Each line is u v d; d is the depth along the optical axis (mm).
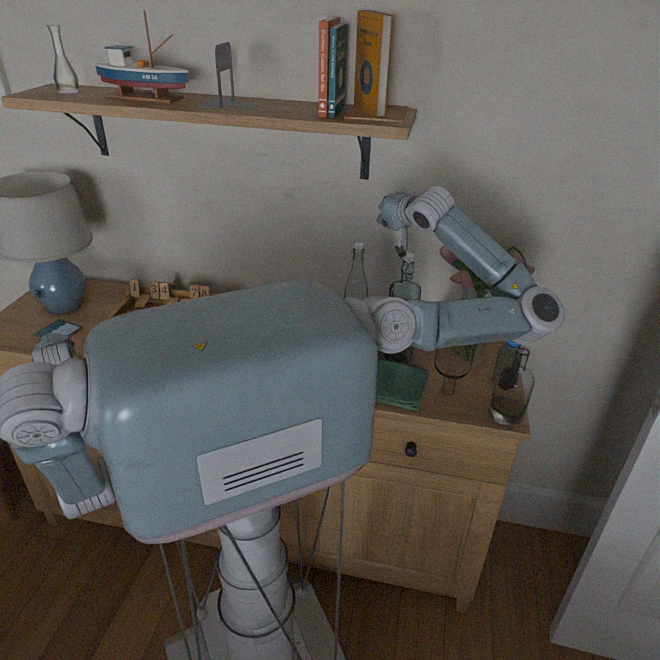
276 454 824
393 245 1557
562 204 1398
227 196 1583
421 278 1595
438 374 1444
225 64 1295
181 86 1326
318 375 786
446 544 1573
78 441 818
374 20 1163
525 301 1030
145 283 1818
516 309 1025
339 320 840
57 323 1596
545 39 1214
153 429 708
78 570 1847
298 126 1232
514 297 1058
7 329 1574
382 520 1575
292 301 882
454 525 1521
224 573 1112
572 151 1326
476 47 1250
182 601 1765
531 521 2017
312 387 791
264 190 1548
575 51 1214
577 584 1503
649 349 1566
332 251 1608
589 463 1837
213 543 1808
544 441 1827
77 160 1622
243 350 766
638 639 1563
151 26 1373
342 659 1501
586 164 1335
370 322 916
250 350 766
